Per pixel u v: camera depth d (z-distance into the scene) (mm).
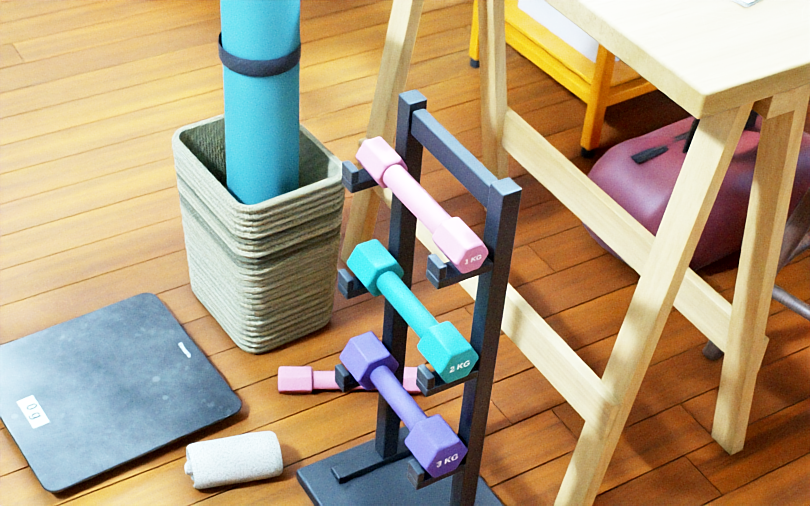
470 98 2532
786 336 2060
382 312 2046
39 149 2321
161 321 1966
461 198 2285
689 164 1427
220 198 1781
